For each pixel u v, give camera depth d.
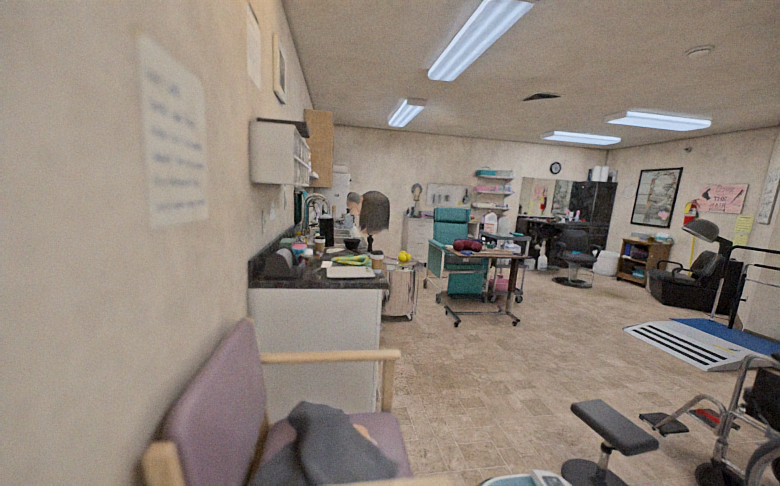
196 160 0.773
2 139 0.326
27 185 0.353
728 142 4.198
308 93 3.535
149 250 0.590
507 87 3.003
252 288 1.273
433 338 2.784
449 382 2.142
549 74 2.637
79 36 0.418
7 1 0.327
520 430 1.735
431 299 3.816
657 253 4.843
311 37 2.232
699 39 1.961
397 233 5.691
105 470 0.490
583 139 4.870
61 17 0.390
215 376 0.735
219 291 0.957
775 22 1.743
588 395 2.088
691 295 3.981
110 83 0.477
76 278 0.424
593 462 1.529
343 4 1.811
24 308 0.354
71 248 0.415
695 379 2.362
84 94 0.429
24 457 0.359
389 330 2.893
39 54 0.363
